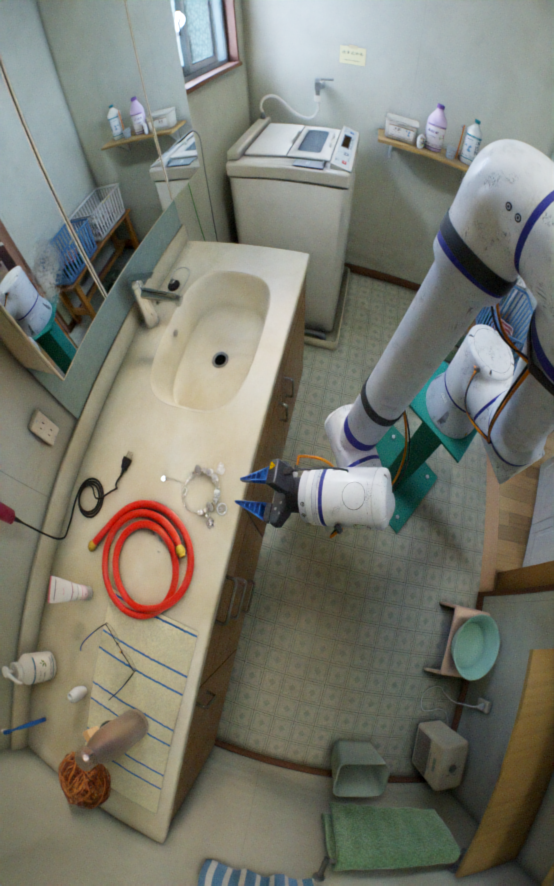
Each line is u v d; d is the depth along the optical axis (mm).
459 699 1125
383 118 1097
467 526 1445
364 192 1518
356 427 613
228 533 721
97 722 541
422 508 1493
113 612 650
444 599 1329
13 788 292
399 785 941
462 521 1456
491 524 1437
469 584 1342
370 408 550
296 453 1615
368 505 517
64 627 630
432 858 385
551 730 455
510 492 1489
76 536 718
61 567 687
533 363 276
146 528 727
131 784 482
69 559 696
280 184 1087
